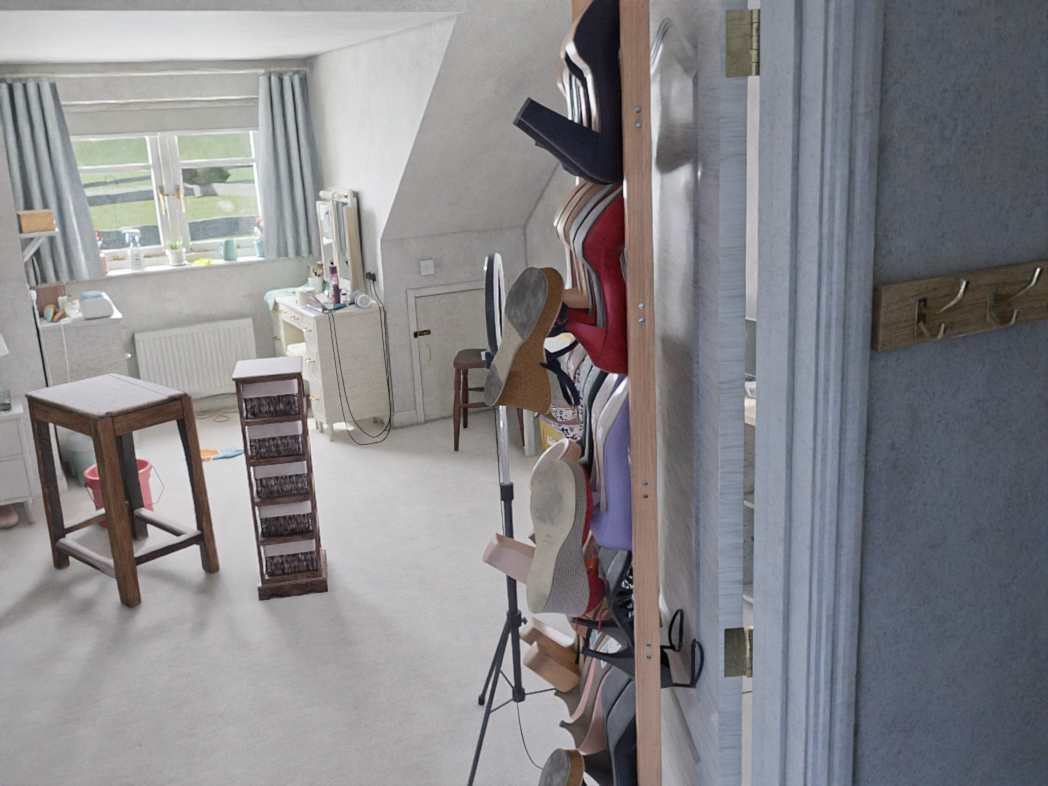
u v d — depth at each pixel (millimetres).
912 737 1433
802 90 1134
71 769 2906
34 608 3933
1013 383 1371
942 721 1458
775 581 1304
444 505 4783
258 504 3817
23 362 5024
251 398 3751
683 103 1406
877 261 1203
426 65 4750
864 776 1400
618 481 1407
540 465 1540
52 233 5277
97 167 6187
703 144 1297
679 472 1602
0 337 4766
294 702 3190
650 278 1299
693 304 1426
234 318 6602
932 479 1334
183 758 2931
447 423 6100
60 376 5312
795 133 1147
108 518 3831
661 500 1780
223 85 6267
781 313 1209
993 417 1366
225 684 3316
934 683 1430
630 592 1499
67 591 4068
